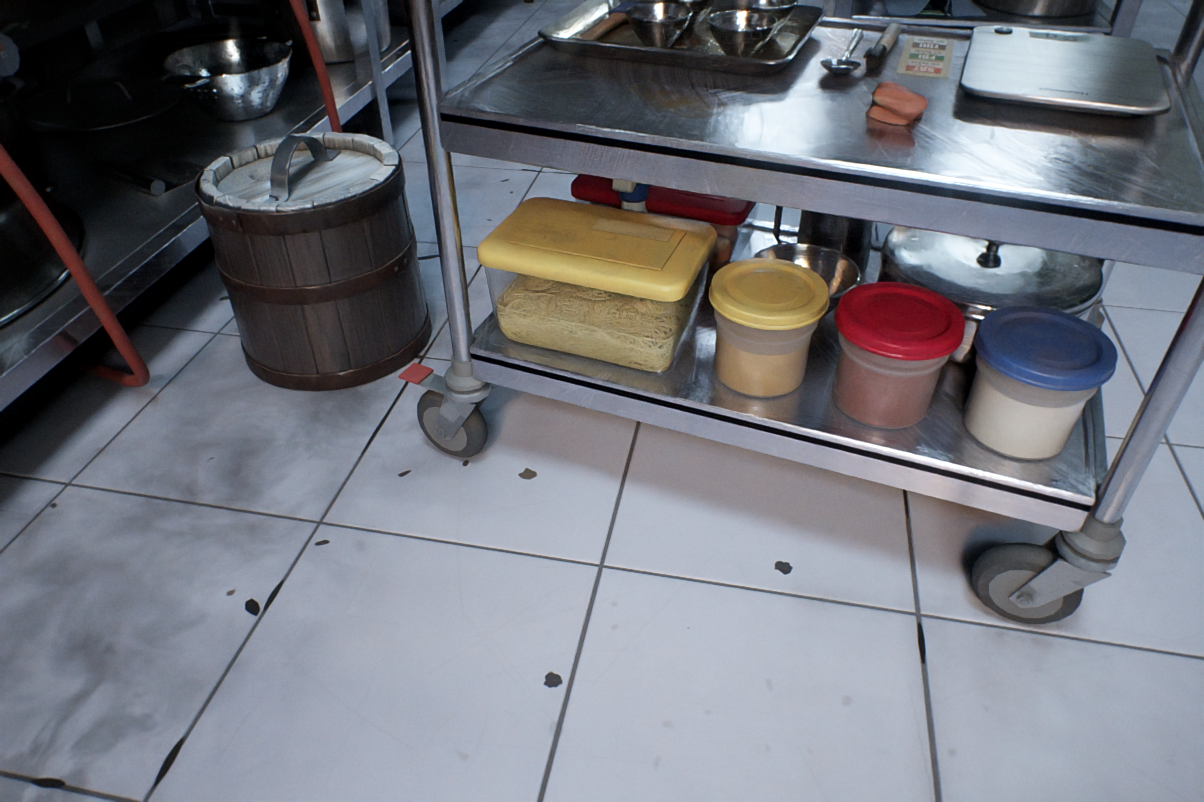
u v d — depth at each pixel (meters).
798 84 0.822
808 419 0.844
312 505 1.008
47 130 1.484
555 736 0.775
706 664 0.831
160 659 0.841
